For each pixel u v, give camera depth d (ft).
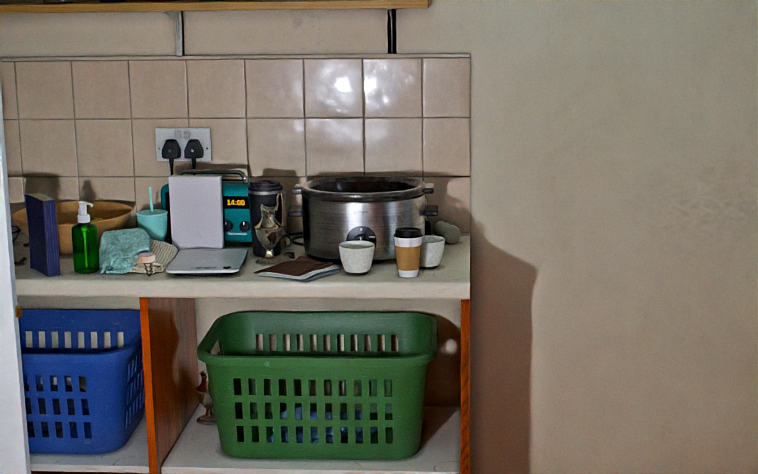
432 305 10.824
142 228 10.143
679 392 10.845
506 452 11.061
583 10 10.222
